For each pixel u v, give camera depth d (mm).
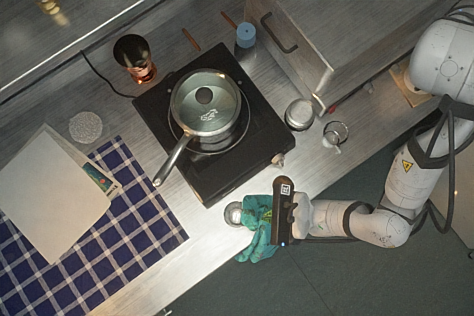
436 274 1915
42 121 1131
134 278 1048
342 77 998
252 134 1055
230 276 1917
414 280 1911
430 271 1918
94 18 665
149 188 1093
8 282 1047
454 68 493
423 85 528
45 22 664
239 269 1923
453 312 1882
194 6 1198
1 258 1059
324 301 1894
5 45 657
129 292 1042
